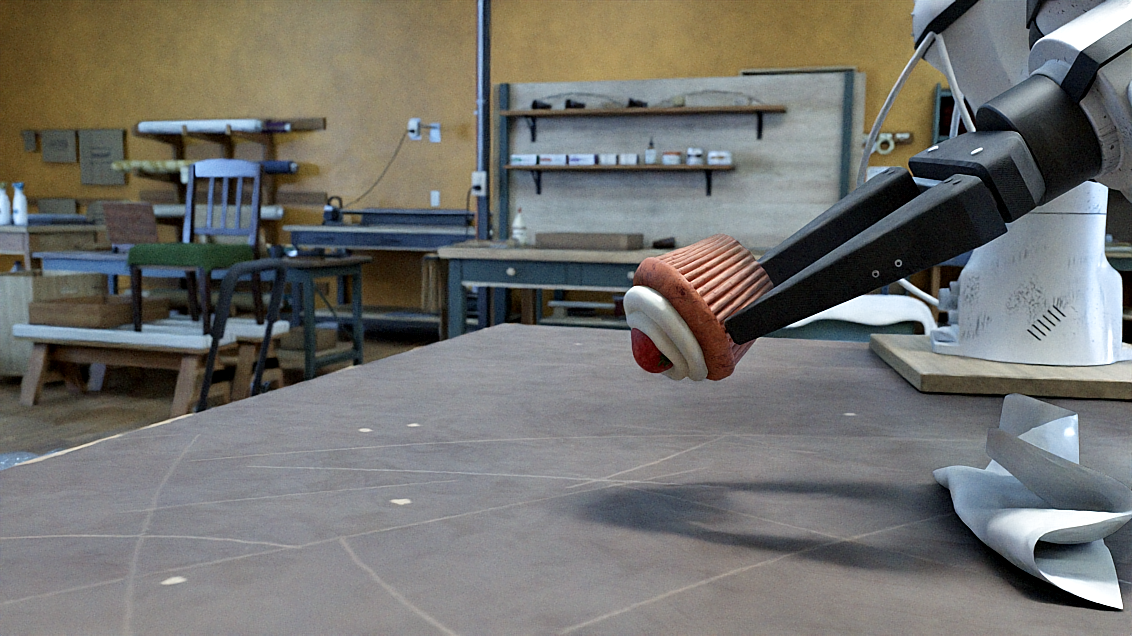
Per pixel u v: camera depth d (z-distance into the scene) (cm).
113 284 635.4
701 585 39.8
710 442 64.3
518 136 473.4
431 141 747.9
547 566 41.7
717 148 443.7
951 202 41.8
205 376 204.4
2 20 867.5
